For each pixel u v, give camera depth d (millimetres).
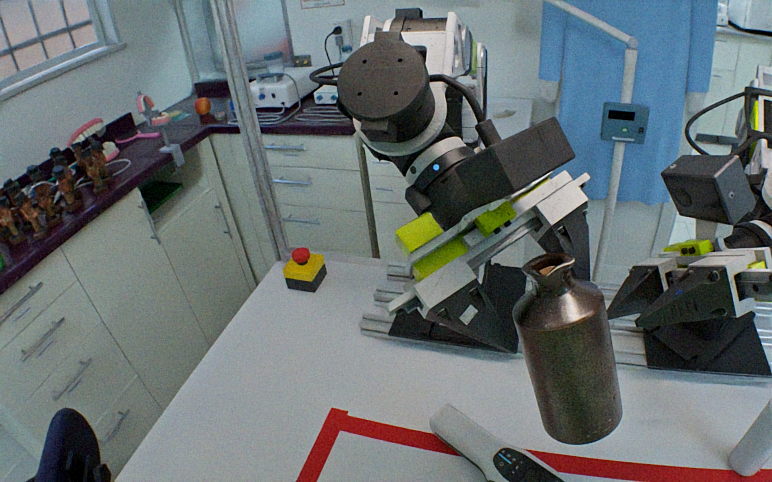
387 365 800
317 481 622
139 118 1828
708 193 316
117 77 1678
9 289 972
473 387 744
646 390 691
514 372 760
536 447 637
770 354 701
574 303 310
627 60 1210
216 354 847
